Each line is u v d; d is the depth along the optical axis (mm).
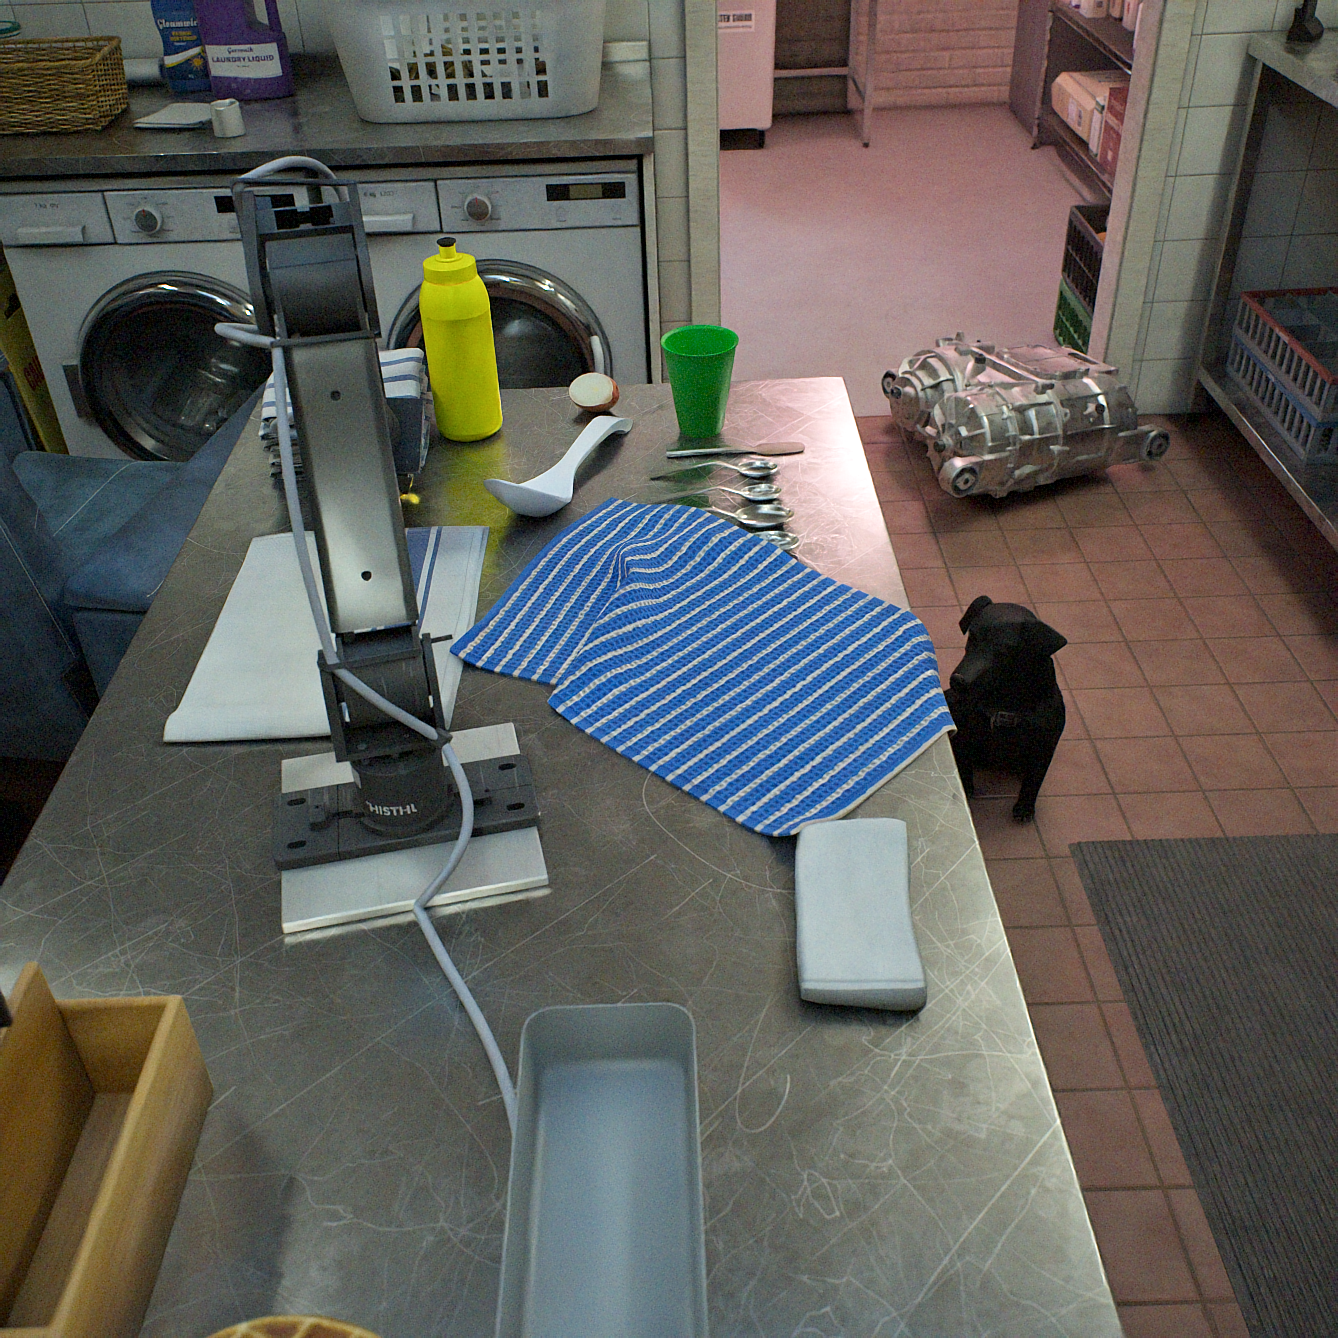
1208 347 3374
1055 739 2224
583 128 2583
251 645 1209
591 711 1119
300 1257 742
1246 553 2984
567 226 2649
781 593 1255
